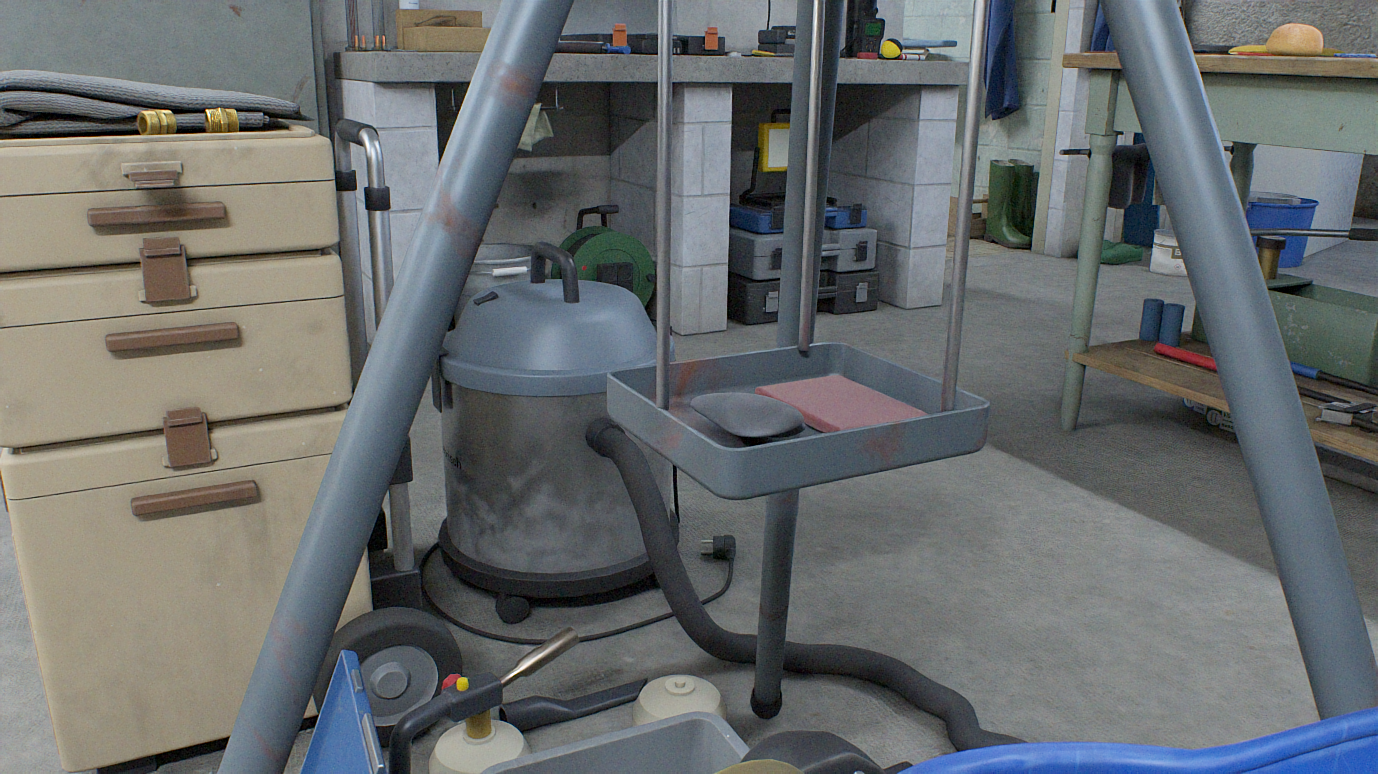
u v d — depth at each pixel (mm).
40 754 1180
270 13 2644
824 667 1364
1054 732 1263
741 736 1250
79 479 1016
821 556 1711
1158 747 262
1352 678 498
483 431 1430
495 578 1472
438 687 1219
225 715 1150
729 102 2920
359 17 2885
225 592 1114
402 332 489
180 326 1023
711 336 3056
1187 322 3331
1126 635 1482
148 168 967
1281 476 493
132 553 1058
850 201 3613
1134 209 4742
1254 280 485
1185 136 480
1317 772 237
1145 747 263
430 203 488
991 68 4717
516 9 476
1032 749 262
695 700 1176
